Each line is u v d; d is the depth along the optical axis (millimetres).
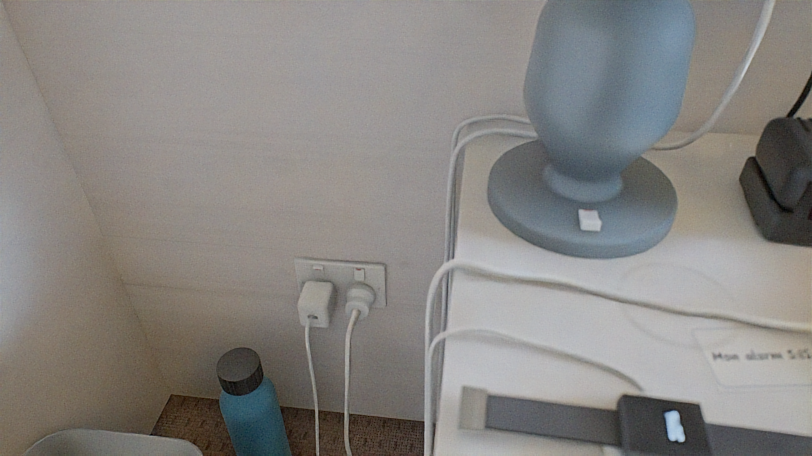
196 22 570
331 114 615
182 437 923
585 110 378
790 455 291
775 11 500
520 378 343
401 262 734
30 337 654
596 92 369
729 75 538
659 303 383
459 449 309
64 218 694
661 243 437
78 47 602
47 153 659
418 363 854
